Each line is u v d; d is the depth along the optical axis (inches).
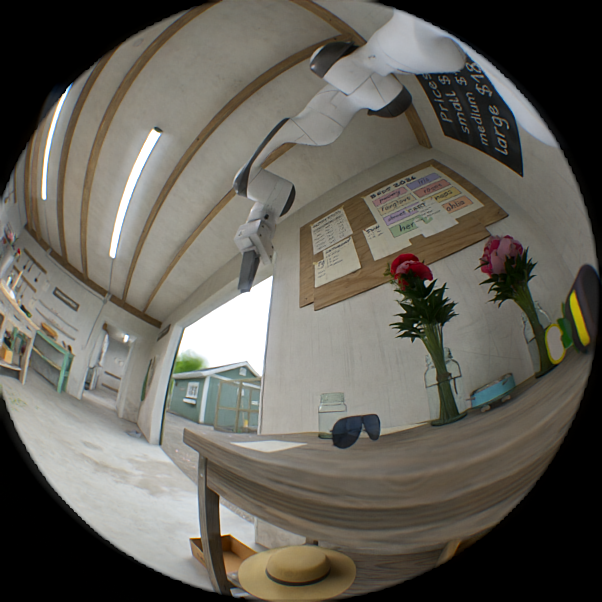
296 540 12.70
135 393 115.00
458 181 27.15
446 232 26.20
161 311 145.24
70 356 67.43
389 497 3.07
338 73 6.15
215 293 86.17
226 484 8.08
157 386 90.60
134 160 45.44
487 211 20.36
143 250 87.51
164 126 37.91
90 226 65.78
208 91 30.90
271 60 23.70
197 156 51.31
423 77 13.09
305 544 9.63
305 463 6.54
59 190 33.38
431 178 33.26
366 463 5.58
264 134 47.18
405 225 33.43
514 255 9.34
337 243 45.07
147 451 53.56
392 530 2.29
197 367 1278.80
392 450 6.88
